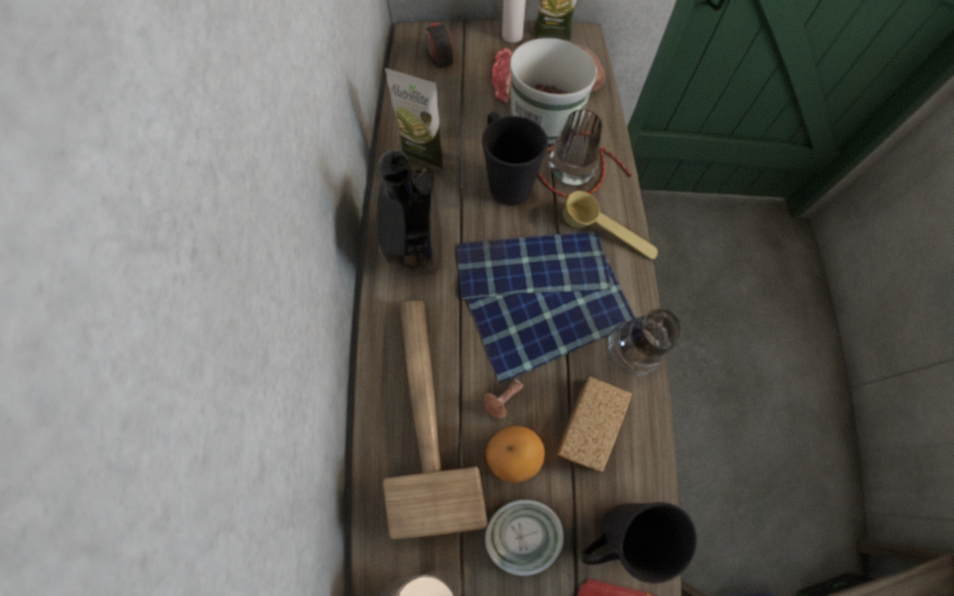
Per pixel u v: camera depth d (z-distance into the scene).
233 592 0.268
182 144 0.241
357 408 0.590
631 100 1.092
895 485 1.127
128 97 0.188
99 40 0.160
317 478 0.469
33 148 0.133
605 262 0.654
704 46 0.985
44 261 0.144
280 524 0.364
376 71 0.760
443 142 0.736
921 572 0.814
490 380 0.605
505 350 0.618
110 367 0.184
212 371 0.281
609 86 0.786
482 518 0.490
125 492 0.183
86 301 0.169
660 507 0.461
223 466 0.284
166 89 0.219
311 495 0.446
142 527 0.191
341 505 0.544
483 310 0.636
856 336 1.383
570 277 0.644
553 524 0.527
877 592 0.809
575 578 0.526
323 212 0.518
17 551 0.114
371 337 0.624
